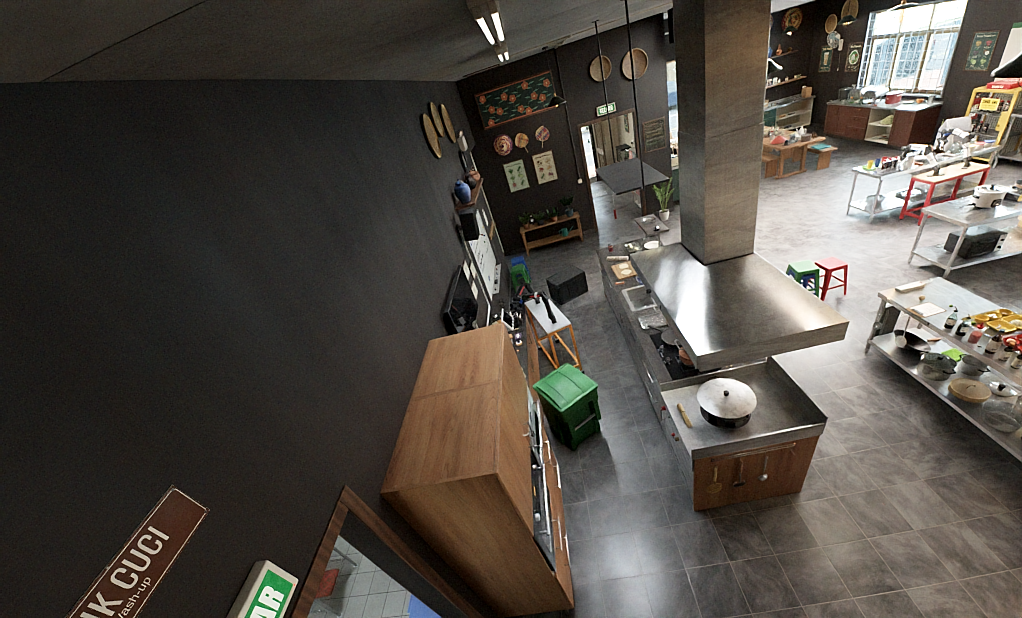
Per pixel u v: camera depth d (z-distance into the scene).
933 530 2.513
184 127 1.157
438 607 2.142
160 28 0.780
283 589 1.066
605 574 2.908
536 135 7.383
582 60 6.674
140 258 0.945
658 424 3.910
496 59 4.908
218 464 1.020
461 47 2.709
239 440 1.100
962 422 3.028
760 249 6.086
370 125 2.598
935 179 5.037
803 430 2.505
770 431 2.671
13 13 0.538
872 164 5.611
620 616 2.656
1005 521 2.420
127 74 0.962
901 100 7.775
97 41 0.729
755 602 2.498
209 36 0.921
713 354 2.076
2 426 0.641
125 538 0.777
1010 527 2.385
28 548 0.634
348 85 2.399
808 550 2.649
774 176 8.384
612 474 3.594
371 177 2.422
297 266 1.534
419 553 1.911
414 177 3.272
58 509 0.687
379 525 1.632
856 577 2.441
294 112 1.755
